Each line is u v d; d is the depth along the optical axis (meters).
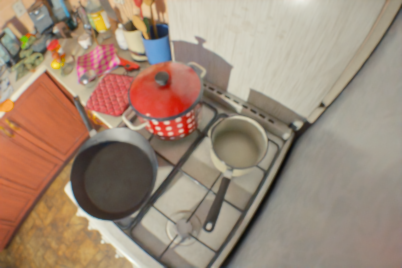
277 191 0.453
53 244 1.072
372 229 0.097
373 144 0.158
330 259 0.121
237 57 0.485
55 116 1.081
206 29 0.475
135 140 0.521
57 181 1.336
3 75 0.827
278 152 0.541
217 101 0.640
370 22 0.224
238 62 0.495
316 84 0.392
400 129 0.118
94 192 0.461
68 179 1.349
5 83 0.782
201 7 0.429
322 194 0.219
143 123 0.444
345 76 0.403
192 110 0.454
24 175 1.002
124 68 0.736
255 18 0.371
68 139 1.273
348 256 0.103
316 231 0.176
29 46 0.865
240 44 0.448
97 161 0.506
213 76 0.599
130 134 0.515
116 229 0.438
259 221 0.432
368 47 0.309
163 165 0.542
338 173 0.208
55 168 1.255
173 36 0.568
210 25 0.457
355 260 0.092
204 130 0.582
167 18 0.637
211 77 0.609
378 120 0.166
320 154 0.310
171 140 0.532
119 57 0.763
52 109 1.037
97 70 0.753
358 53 0.337
